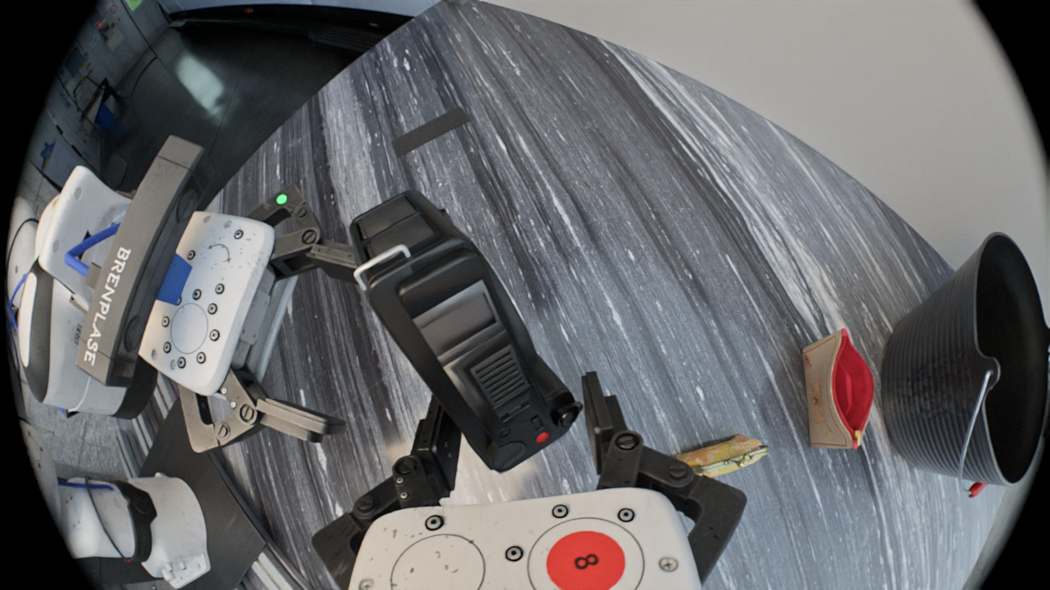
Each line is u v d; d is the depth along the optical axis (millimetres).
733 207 536
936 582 278
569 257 530
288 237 188
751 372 455
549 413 162
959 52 213
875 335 449
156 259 129
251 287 172
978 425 204
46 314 112
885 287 470
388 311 109
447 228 117
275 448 471
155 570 292
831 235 508
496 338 127
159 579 978
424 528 104
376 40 1536
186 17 2661
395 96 681
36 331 101
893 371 389
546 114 624
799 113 532
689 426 442
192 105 2274
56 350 121
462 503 434
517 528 101
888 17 281
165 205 127
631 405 458
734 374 457
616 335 488
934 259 474
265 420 162
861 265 487
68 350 136
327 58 2123
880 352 439
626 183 564
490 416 144
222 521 391
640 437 137
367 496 129
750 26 467
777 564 366
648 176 565
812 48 421
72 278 113
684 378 462
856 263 488
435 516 107
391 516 110
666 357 473
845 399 375
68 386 134
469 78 676
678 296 498
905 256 483
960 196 368
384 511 126
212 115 2133
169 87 2578
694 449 432
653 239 529
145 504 302
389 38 765
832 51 399
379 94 689
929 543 317
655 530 95
